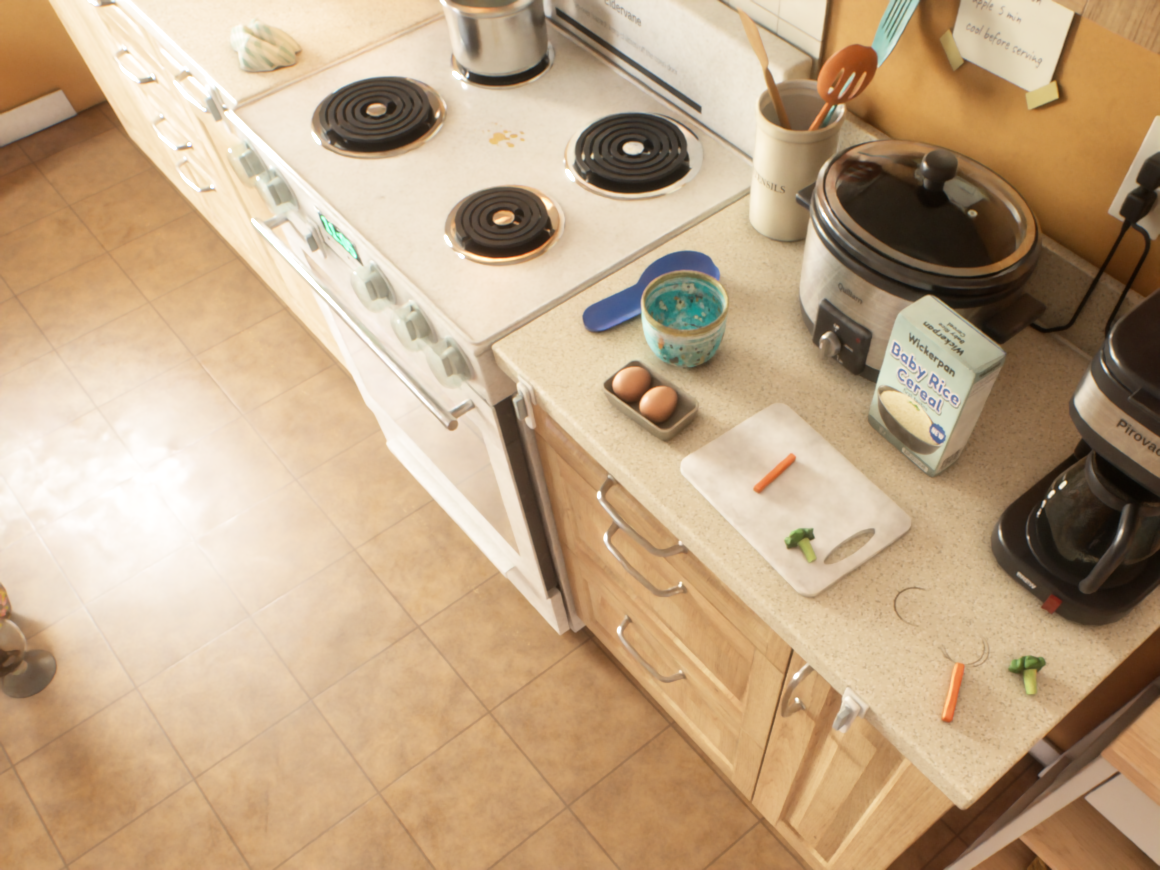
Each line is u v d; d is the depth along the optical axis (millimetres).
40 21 2686
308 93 1408
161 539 2126
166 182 2742
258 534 2128
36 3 2650
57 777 1853
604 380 1077
